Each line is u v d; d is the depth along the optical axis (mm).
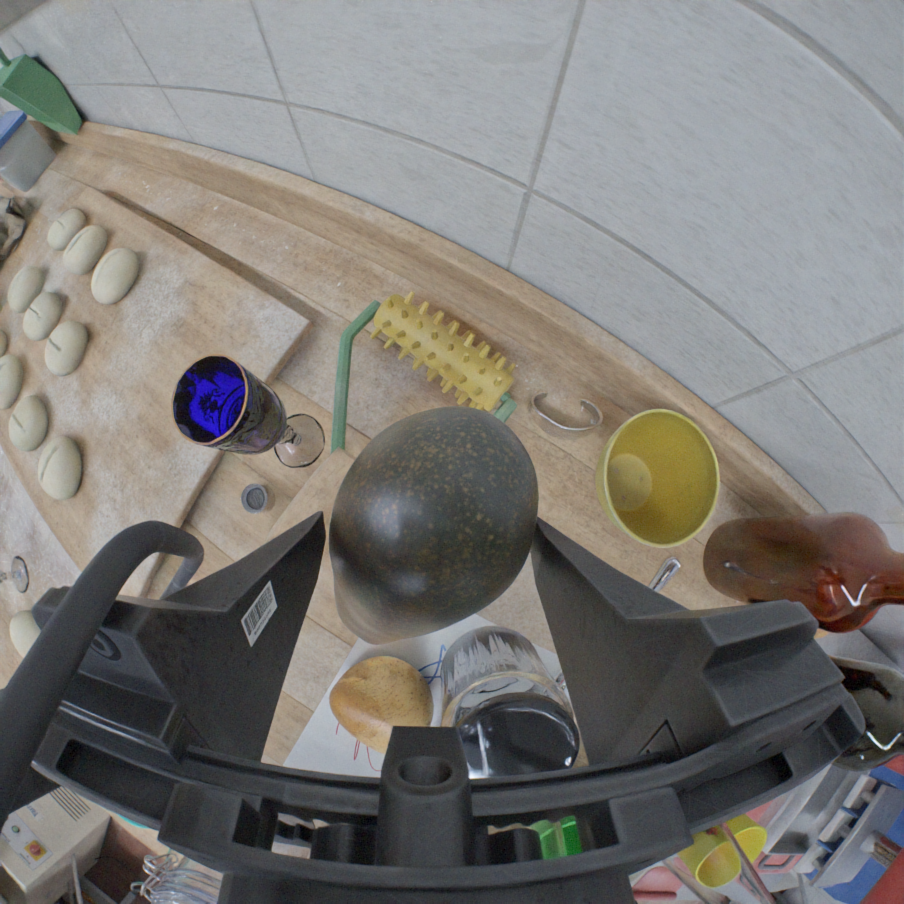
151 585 308
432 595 95
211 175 323
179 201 363
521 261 271
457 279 300
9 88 158
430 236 282
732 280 169
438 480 94
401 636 121
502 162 191
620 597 78
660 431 297
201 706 55
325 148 248
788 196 107
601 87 117
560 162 170
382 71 157
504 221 240
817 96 63
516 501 98
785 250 130
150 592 307
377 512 97
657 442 308
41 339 302
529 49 114
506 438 104
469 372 296
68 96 253
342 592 125
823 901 590
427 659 308
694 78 90
